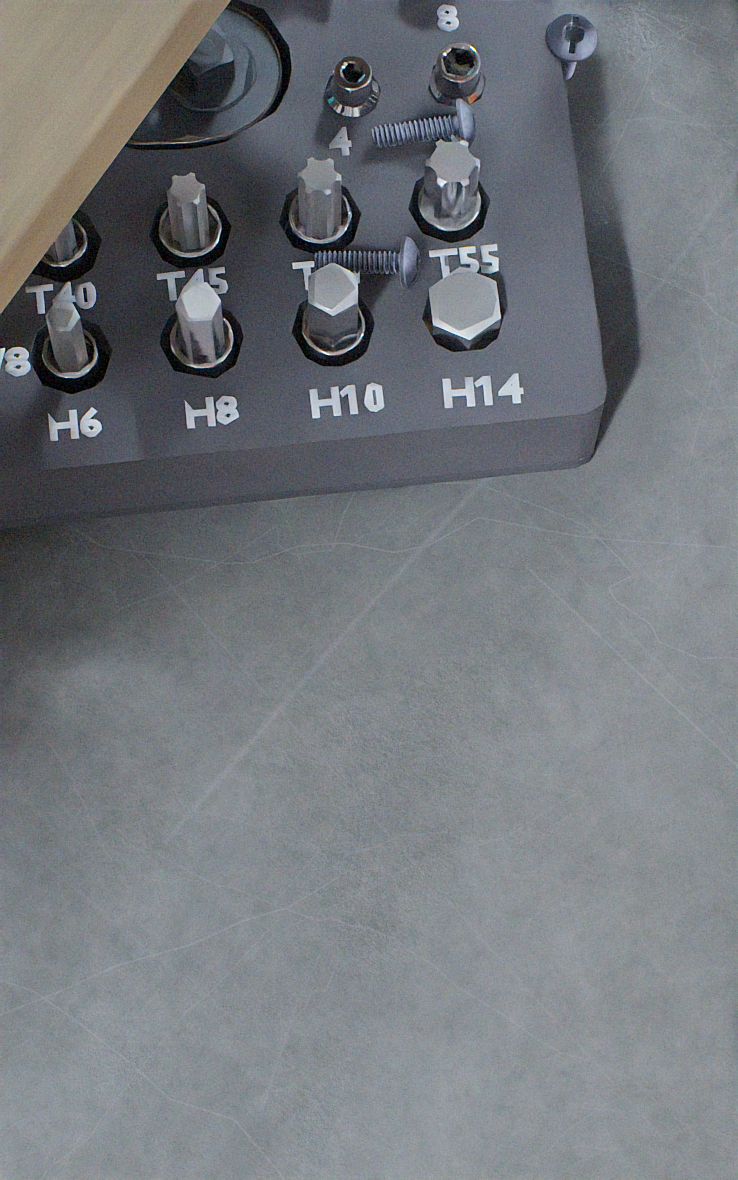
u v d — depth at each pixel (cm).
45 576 74.1
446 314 71.4
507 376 71.8
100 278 72.3
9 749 73.0
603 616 74.0
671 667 73.7
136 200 72.8
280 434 71.3
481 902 72.2
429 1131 70.8
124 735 73.1
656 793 72.9
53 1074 71.0
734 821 72.7
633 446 75.1
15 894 72.1
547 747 73.1
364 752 73.0
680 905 72.2
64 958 71.7
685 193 76.8
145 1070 71.1
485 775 72.9
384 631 73.8
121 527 74.4
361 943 71.9
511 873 72.3
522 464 74.2
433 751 73.1
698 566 74.3
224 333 72.2
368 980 71.7
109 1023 71.3
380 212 72.8
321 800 72.7
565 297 72.3
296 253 72.5
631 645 73.8
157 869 72.3
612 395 75.4
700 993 71.7
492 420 71.5
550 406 71.6
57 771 72.9
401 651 73.7
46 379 72.6
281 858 72.4
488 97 73.6
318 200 71.0
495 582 74.2
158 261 72.4
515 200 72.9
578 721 73.3
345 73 73.0
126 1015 71.4
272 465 72.4
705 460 75.0
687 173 76.9
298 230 72.9
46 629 73.7
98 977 71.6
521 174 73.1
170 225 72.9
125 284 72.2
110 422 71.4
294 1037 71.3
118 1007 71.4
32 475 71.3
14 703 73.3
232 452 71.4
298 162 73.1
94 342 71.7
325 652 73.7
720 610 74.0
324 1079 71.1
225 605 73.9
